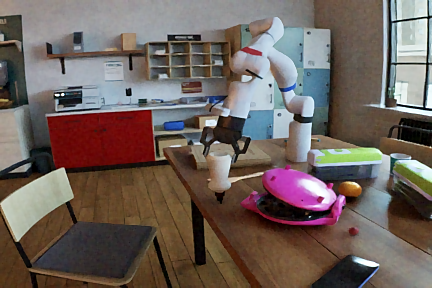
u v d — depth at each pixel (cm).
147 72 360.6
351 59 357.6
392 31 299.5
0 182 297.3
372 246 64.9
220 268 161.3
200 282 149.1
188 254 175.8
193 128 367.3
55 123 305.8
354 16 337.7
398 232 69.9
